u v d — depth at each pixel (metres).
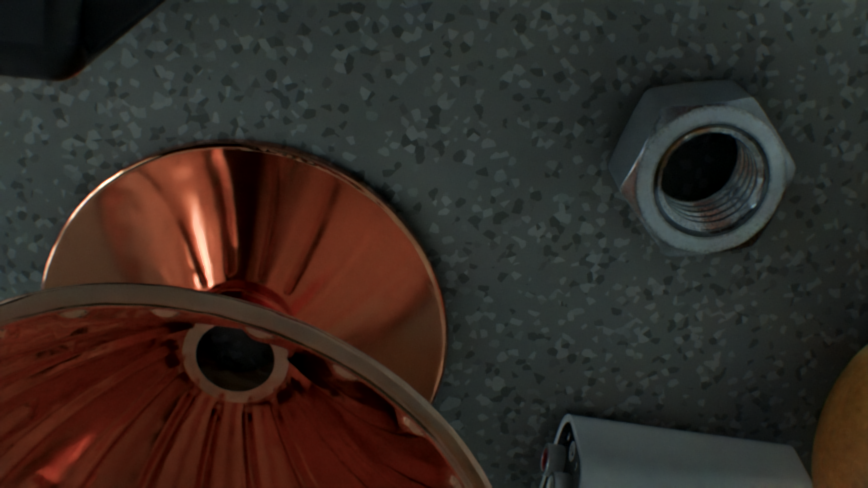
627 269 0.238
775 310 0.243
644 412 0.255
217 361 0.246
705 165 0.227
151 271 0.232
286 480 0.223
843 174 0.228
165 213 0.225
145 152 0.223
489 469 0.262
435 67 0.216
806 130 0.223
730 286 0.240
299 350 0.163
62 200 0.227
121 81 0.216
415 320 0.238
